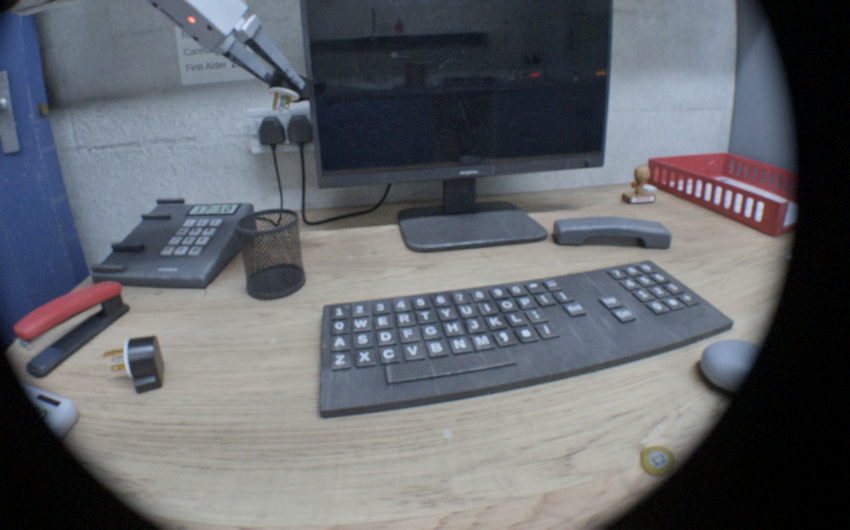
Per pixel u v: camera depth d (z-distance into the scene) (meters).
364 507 0.215
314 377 0.333
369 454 0.254
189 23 0.358
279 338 0.390
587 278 0.434
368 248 0.593
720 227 0.566
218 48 0.404
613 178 0.845
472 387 0.299
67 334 0.377
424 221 0.658
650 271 0.429
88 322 0.403
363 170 0.602
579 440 0.248
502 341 0.344
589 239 0.574
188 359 0.358
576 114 0.607
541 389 0.301
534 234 0.578
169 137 0.738
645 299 0.380
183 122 0.733
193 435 0.269
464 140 0.603
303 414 0.292
